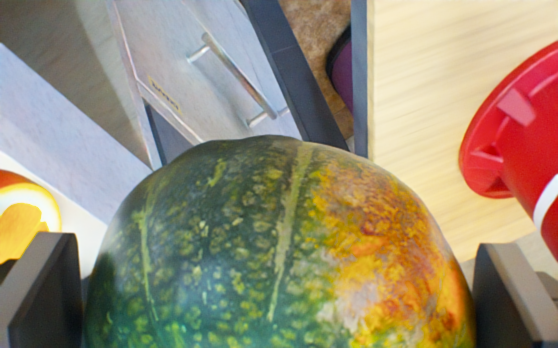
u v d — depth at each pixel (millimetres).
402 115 692
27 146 470
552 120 701
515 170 734
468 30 642
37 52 829
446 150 755
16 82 528
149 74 821
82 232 512
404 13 603
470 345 137
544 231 716
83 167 559
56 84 794
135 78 772
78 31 811
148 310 129
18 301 121
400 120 696
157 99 807
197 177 135
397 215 133
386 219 131
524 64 696
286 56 1079
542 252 1977
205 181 134
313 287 122
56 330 135
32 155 470
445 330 131
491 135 745
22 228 271
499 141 747
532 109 711
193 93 945
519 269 136
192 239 128
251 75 1362
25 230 274
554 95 706
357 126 755
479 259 148
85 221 505
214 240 126
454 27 634
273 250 124
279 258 124
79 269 152
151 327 129
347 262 124
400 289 126
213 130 942
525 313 121
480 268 147
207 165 137
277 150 136
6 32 869
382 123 690
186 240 128
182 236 129
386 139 708
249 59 1431
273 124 1314
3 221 260
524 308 123
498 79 704
